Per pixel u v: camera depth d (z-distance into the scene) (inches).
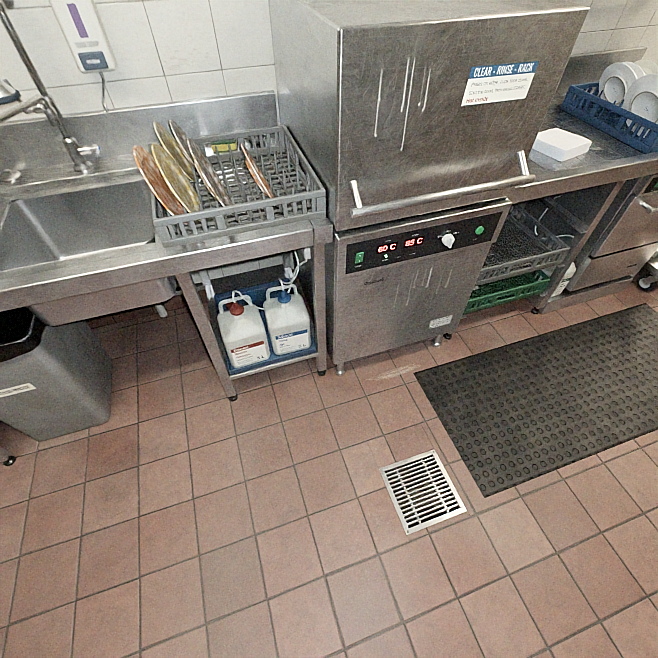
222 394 69.64
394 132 37.75
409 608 49.13
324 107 37.82
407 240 48.85
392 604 49.41
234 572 51.67
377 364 73.96
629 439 63.87
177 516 56.24
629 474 60.23
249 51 53.03
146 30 47.91
